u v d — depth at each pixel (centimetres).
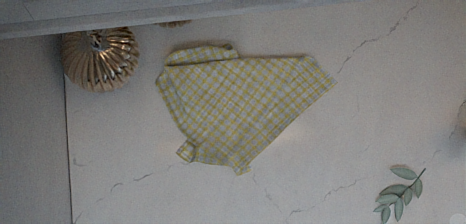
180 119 164.8
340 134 163.9
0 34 118.9
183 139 164.1
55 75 160.8
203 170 162.7
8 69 129.6
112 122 165.0
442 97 165.2
